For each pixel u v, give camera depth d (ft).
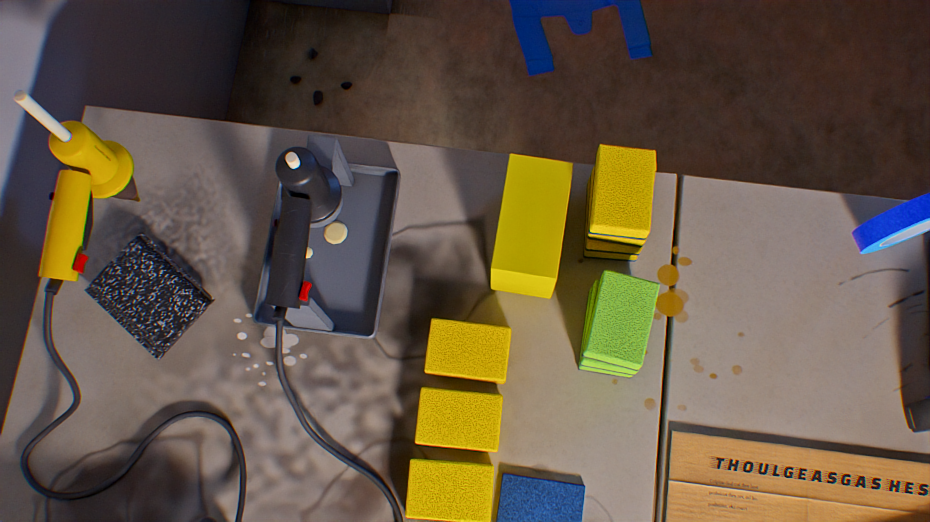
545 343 3.198
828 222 3.300
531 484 3.054
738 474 3.055
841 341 3.185
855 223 3.297
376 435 3.122
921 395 3.132
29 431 3.143
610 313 2.923
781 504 3.027
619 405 3.138
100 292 3.209
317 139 2.971
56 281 2.712
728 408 3.130
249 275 3.279
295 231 2.683
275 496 3.074
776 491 3.039
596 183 2.938
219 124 3.435
